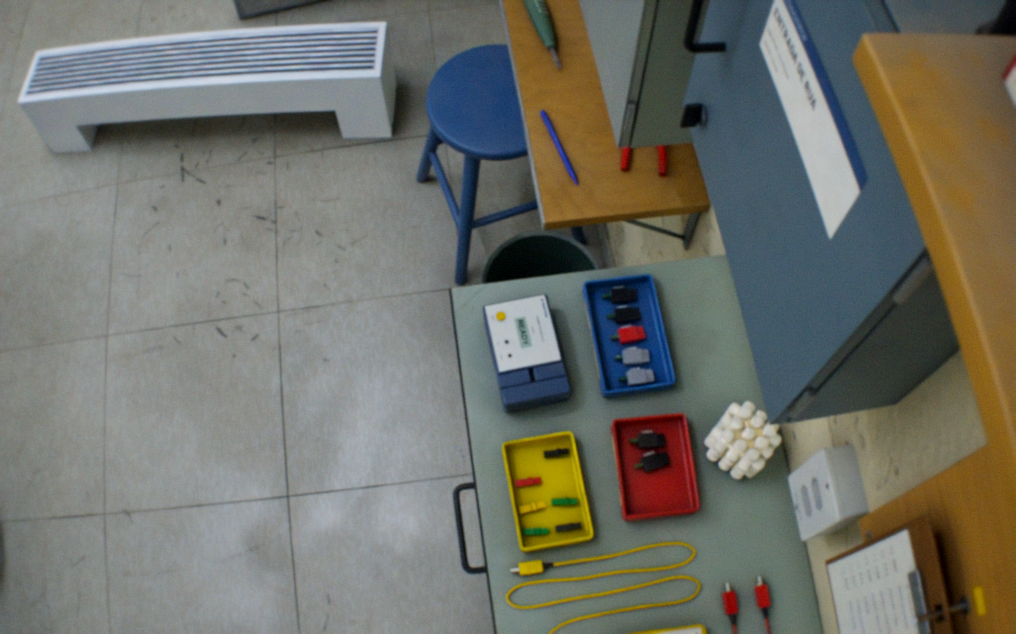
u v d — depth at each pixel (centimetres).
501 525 100.3
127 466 190.2
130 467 190.2
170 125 227.5
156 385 198.0
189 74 203.4
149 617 176.7
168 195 218.6
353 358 200.7
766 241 67.7
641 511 100.5
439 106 173.6
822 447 91.7
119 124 228.2
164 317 204.9
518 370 103.8
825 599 93.9
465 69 177.5
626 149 123.8
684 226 137.8
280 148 223.7
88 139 222.9
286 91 205.9
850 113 49.4
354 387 198.0
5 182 221.7
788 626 95.1
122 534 184.0
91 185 220.4
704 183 123.1
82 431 193.4
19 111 231.8
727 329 109.8
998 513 54.5
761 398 106.2
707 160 80.1
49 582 178.9
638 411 105.6
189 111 211.5
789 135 59.6
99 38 241.9
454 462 191.2
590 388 106.8
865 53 32.4
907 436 71.5
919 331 55.4
